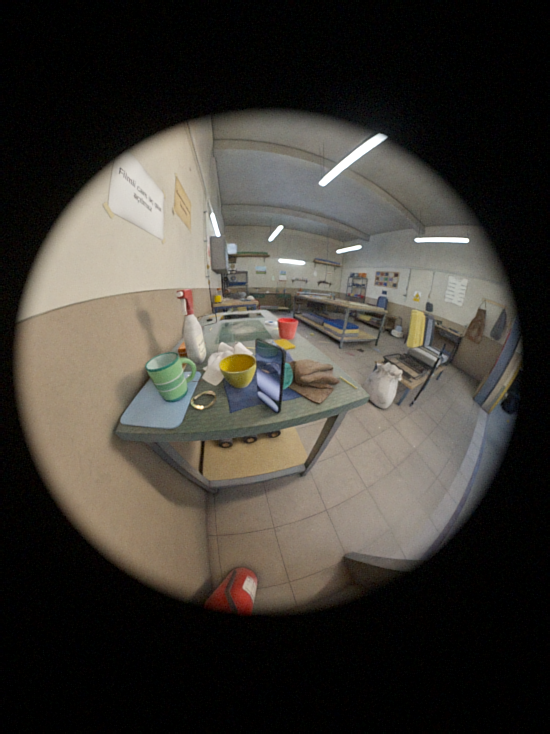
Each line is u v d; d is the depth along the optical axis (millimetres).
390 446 830
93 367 183
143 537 125
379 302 4080
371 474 679
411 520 306
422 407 1110
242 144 659
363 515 457
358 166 850
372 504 499
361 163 757
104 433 180
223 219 3470
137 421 244
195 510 435
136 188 154
